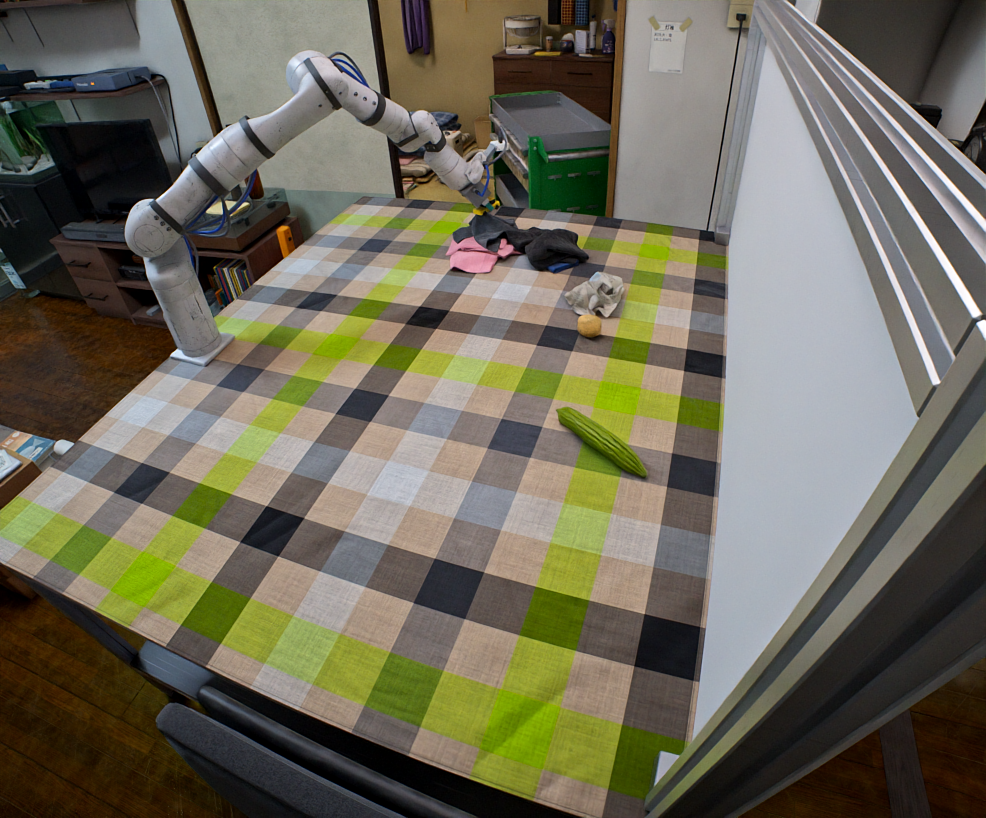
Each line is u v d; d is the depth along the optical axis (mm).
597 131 1992
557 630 684
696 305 1213
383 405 1013
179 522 829
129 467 922
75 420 2097
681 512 808
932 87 1308
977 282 146
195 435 976
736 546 605
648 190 1865
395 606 718
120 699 1274
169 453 944
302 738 445
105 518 838
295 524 823
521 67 3578
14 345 2563
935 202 191
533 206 2138
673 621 682
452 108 4317
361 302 1282
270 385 1073
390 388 1048
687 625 676
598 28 3595
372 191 2235
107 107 2315
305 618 707
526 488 857
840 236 404
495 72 3653
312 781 402
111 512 847
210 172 926
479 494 853
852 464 306
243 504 854
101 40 2093
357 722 605
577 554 766
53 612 1458
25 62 2286
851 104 305
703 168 1751
